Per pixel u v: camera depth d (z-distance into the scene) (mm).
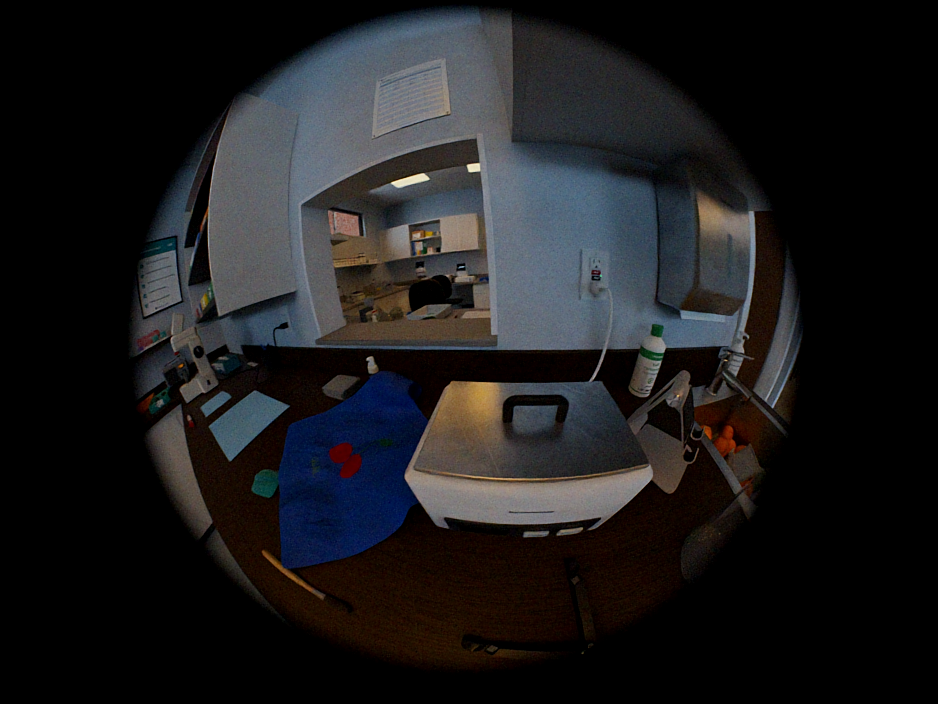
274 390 461
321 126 273
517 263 386
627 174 243
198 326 445
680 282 239
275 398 421
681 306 248
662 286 300
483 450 139
